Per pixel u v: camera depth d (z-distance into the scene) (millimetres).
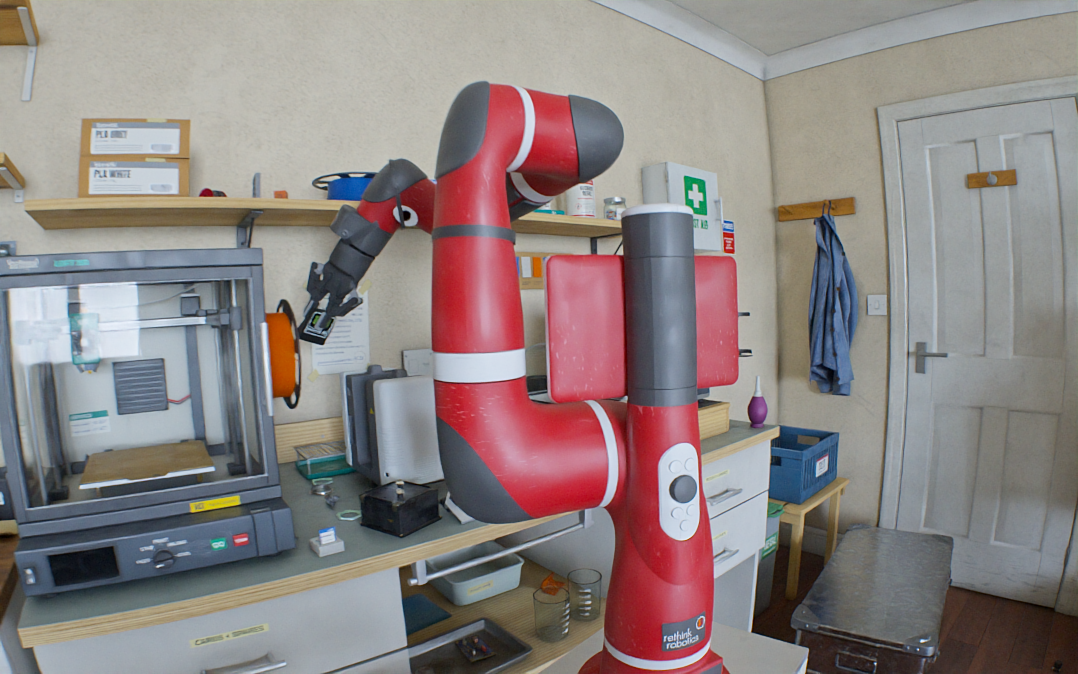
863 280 2220
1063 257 1541
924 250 1989
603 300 620
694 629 594
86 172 809
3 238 871
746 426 1435
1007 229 1704
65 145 934
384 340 1409
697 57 2163
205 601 612
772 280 2539
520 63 1624
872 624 1290
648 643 592
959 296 1891
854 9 1833
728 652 725
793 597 2065
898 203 2046
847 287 2236
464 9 1496
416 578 807
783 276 2540
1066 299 1543
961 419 1909
